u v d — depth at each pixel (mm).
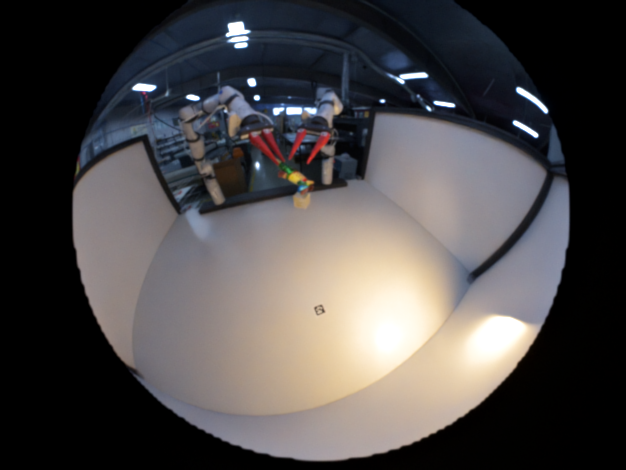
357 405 120
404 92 5229
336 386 204
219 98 294
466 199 470
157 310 255
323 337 337
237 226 745
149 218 477
